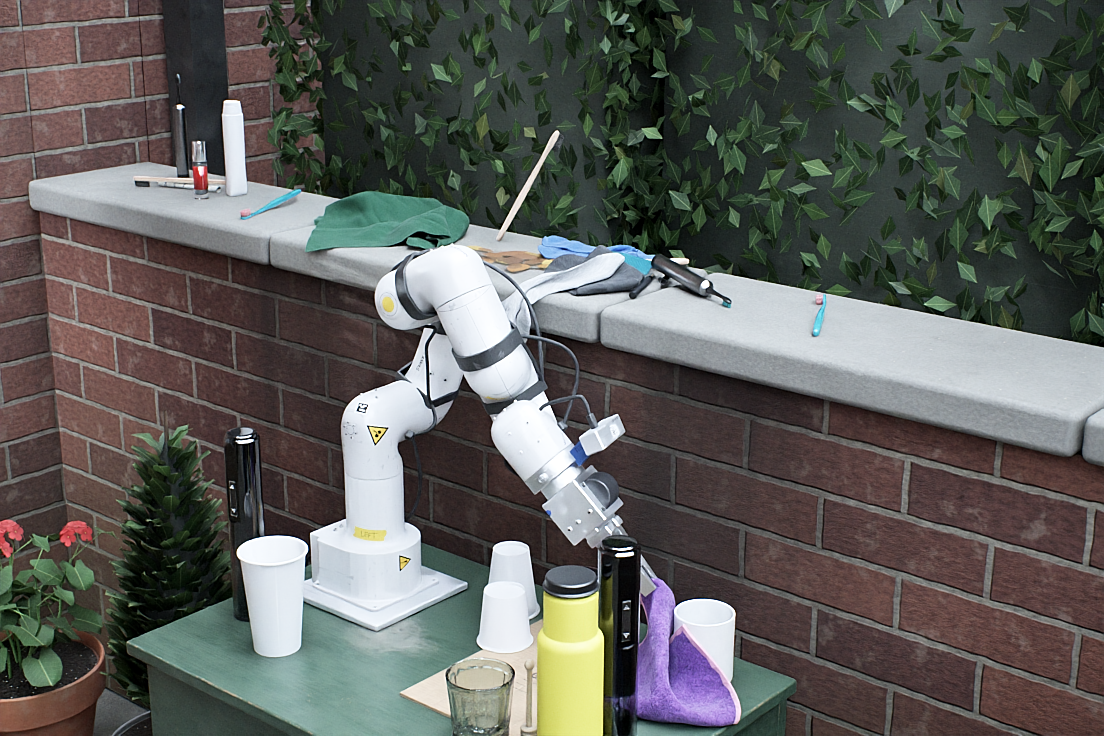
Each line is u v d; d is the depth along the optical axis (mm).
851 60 2325
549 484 2038
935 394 1859
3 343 3006
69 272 2990
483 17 2674
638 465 2206
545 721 1826
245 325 2690
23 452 3086
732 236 2528
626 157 2533
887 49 2285
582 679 1799
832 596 2048
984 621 1915
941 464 1904
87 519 3147
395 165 2887
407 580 2259
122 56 3079
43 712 2721
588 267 2281
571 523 2031
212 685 2056
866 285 2394
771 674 2084
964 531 1904
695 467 2143
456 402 2408
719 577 2160
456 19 2714
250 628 2201
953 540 1917
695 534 2169
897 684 2015
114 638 2608
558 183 2652
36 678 2704
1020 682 1902
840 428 1983
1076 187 2154
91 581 2788
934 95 2188
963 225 2213
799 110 2399
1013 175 2152
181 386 2846
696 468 2142
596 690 1816
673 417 2148
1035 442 1792
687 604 2060
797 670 2111
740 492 2104
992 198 2235
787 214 2454
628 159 2538
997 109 2200
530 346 2285
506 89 2639
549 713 1818
